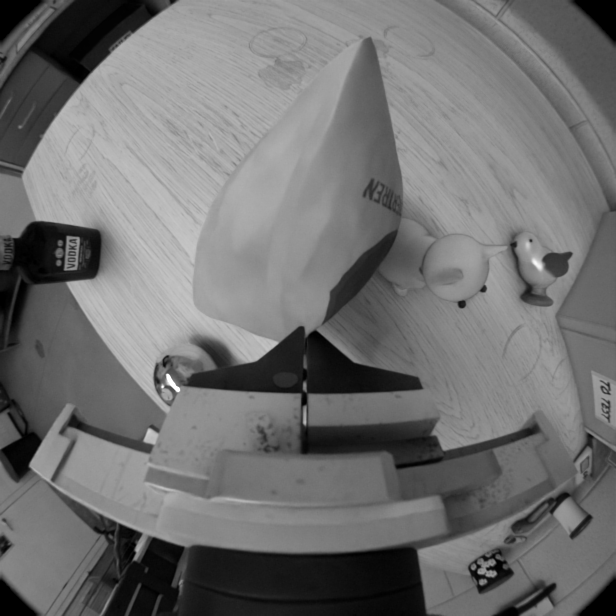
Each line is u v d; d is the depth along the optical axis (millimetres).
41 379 1226
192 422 58
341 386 75
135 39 174
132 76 191
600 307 160
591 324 165
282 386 74
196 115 206
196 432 55
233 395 67
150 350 244
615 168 144
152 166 215
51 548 685
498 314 232
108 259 230
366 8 170
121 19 444
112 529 943
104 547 1206
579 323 186
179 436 53
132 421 1224
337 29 182
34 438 1278
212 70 195
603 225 194
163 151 212
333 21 179
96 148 208
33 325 1159
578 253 216
